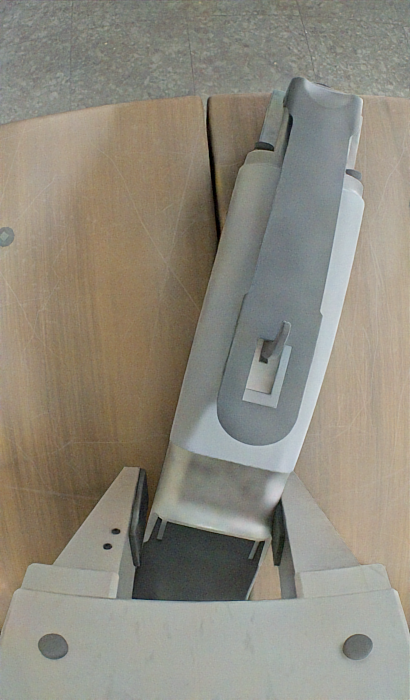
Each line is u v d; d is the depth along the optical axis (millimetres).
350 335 175
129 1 1037
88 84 1051
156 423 177
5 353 177
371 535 179
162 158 173
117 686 71
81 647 79
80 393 177
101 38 1044
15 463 179
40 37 1044
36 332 176
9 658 74
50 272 175
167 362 176
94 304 175
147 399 177
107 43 1044
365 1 1027
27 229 174
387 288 174
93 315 176
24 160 173
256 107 172
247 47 1041
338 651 77
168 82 1049
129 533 136
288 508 141
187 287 175
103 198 174
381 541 179
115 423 177
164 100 172
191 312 175
